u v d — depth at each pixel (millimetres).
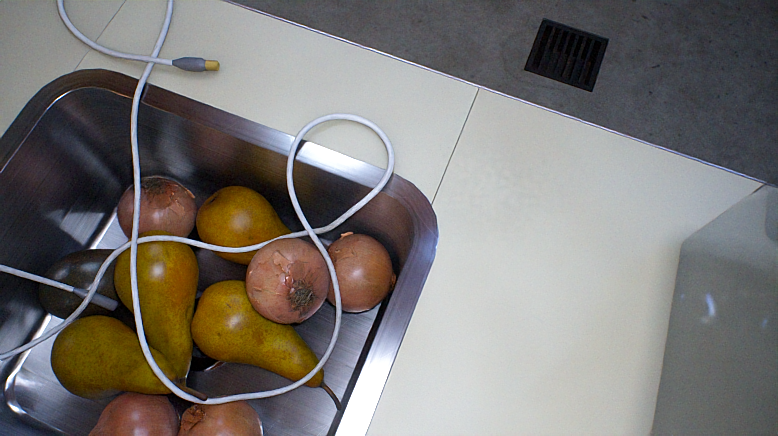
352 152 473
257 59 507
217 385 540
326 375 545
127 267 486
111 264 533
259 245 515
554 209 455
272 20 523
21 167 480
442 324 420
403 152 473
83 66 503
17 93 492
